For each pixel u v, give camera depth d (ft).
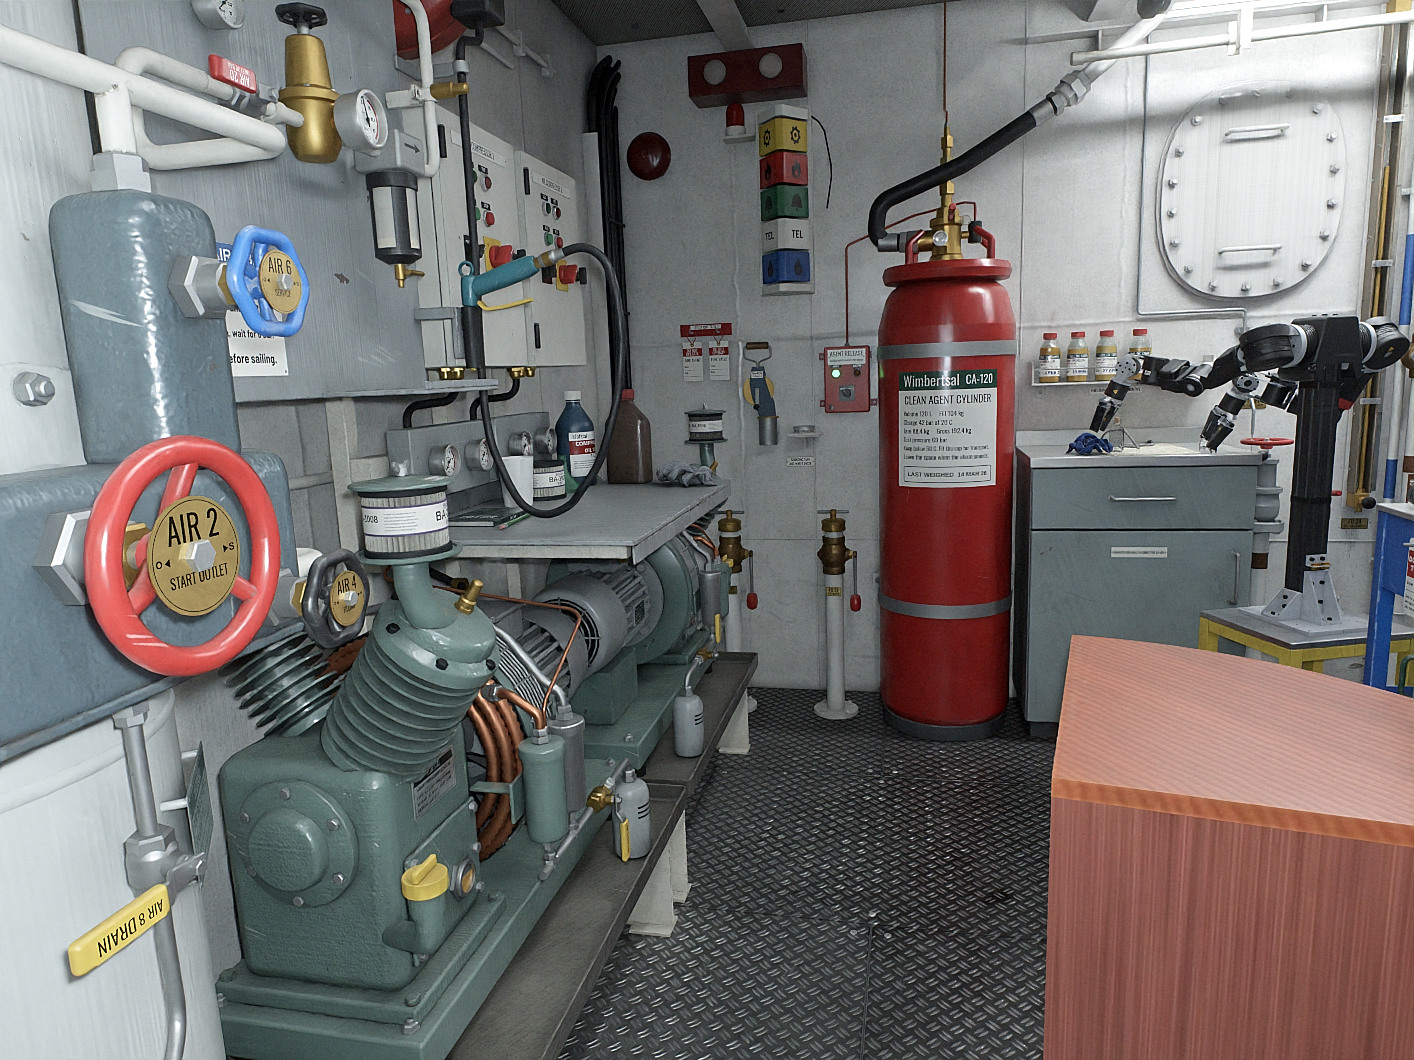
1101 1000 3.442
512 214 5.770
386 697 3.578
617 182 10.360
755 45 9.838
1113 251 9.420
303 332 3.843
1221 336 9.337
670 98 10.133
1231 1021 3.263
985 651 9.138
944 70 9.424
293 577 2.289
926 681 9.229
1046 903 6.472
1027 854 7.124
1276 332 7.106
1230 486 8.372
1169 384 8.083
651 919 6.370
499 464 4.960
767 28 9.780
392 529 3.350
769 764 8.940
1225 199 9.030
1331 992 3.113
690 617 7.823
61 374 2.069
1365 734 3.632
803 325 10.250
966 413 8.677
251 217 3.538
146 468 1.595
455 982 4.031
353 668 3.718
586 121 9.913
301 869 3.641
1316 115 8.735
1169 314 9.408
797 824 7.741
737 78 9.504
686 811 8.050
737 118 9.582
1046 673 9.044
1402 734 3.617
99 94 2.007
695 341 10.554
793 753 9.173
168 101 2.155
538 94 8.638
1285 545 9.551
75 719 1.774
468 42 4.690
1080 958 3.447
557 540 4.840
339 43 4.081
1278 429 9.372
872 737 9.489
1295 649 7.112
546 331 6.308
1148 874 3.292
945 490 8.826
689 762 6.971
